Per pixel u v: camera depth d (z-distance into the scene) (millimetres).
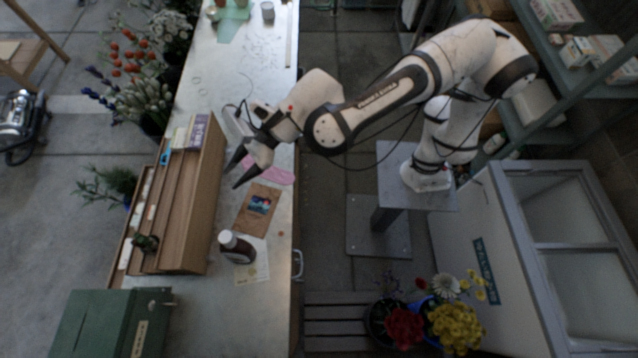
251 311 929
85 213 1961
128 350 710
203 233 963
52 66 2628
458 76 536
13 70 2156
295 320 1298
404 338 1105
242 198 1116
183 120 1294
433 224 1822
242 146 660
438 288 1142
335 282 1766
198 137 1019
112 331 683
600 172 1319
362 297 1686
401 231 1909
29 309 1678
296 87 586
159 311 856
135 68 1418
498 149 1696
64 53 2606
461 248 1481
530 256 1050
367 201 2009
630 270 1033
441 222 1709
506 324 1139
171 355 870
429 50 526
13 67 2259
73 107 2401
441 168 1106
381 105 502
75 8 3042
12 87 2502
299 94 577
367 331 1603
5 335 1614
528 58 541
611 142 1271
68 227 1914
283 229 1059
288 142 622
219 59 1483
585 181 1218
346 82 2565
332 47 2783
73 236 1885
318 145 511
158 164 1160
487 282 1261
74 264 1801
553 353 916
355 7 2953
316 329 1605
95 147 2215
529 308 1017
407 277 1783
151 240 877
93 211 1969
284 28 1606
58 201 2001
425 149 1000
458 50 513
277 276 981
